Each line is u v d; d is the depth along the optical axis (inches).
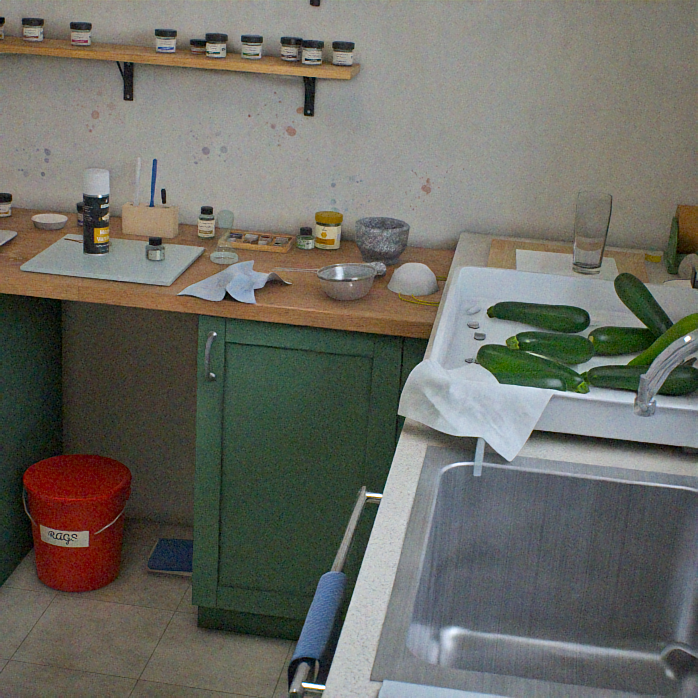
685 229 118.14
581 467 76.43
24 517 133.32
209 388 113.06
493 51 122.40
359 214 129.46
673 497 74.91
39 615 124.39
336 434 112.95
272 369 111.92
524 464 76.35
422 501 70.90
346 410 112.08
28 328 128.77
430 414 78.32
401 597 61.12
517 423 77.45
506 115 124.13
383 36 123.52
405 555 65.02
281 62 121.74
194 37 126.31
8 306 123.02
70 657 118.07
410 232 129.25
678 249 119.42
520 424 77.40
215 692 114.43
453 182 126.98
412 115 125.51
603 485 75.34
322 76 119.25
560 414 78.45
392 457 112.49
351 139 127.17
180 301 109.81
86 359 139.17
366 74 124.92
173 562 133.84
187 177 130.96
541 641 78.38
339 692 53.71
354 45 121.26
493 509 76.81
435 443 78.66
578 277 101.86
